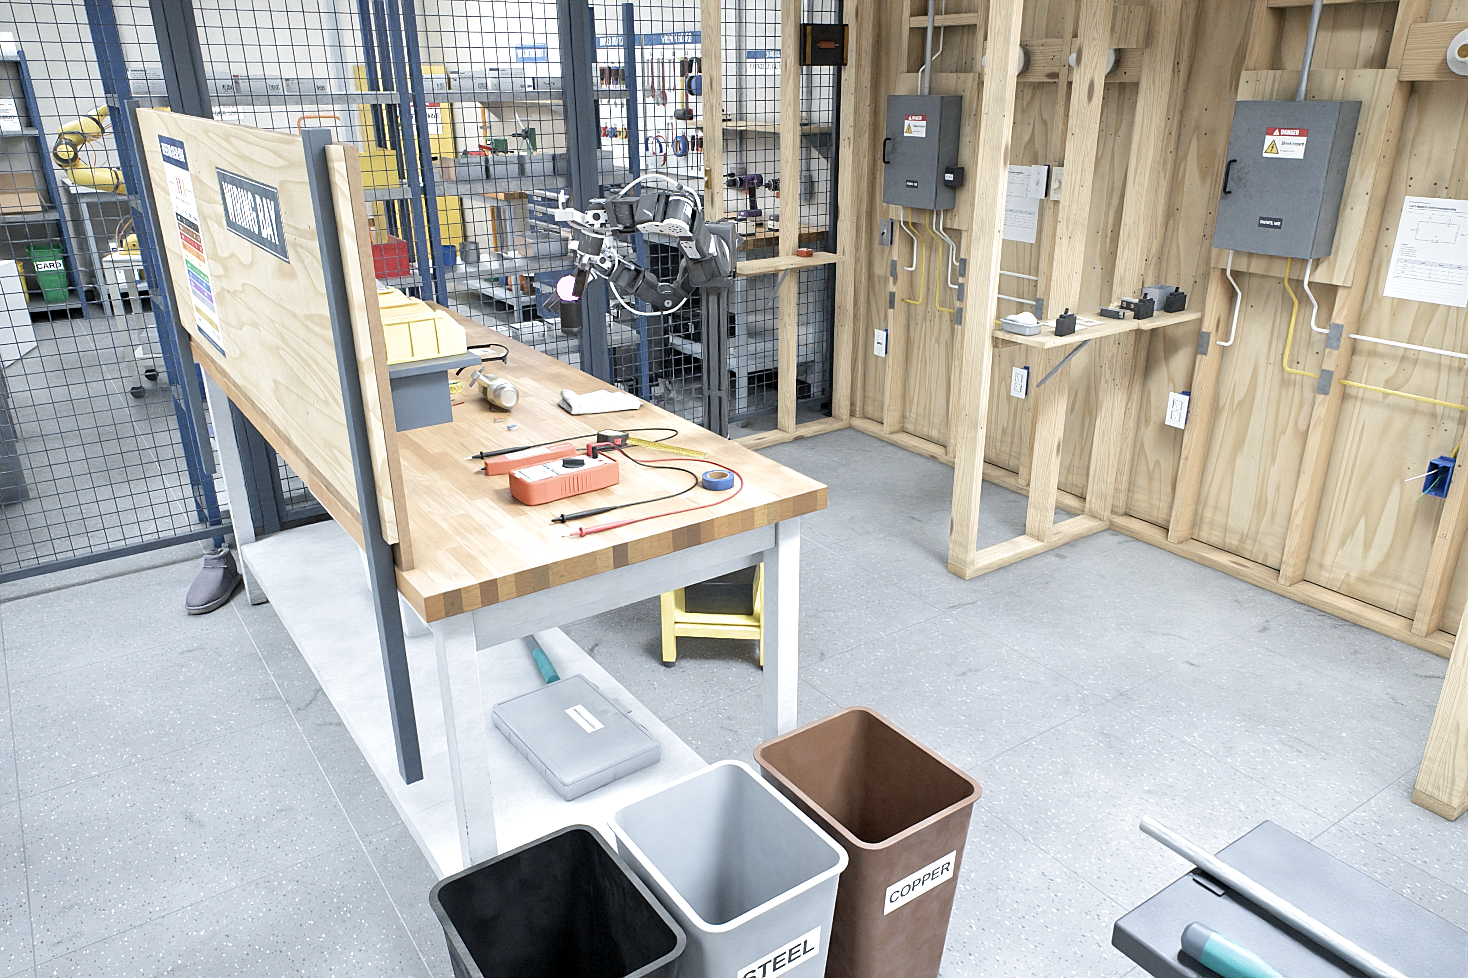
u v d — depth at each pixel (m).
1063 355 3.516
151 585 3.589
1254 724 2.787
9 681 3.032
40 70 7.381
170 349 3.844
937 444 4.759
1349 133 2.948
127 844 2.388
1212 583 3.545
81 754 2.704
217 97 3.374
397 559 1.632
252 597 3.426
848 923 1.801
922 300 4.645
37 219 7.142
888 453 4.765
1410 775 2.587
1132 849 2.345
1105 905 2.190
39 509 4.222
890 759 2.005
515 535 1.742
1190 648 3.151
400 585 1.636
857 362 5.041
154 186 2.817
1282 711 2.843
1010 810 2.469
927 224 4.337
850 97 4.561
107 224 7.868
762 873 1.875
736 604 3.034
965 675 3.017
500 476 1.997
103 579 3.635
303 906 2.205
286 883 2.267
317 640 2.790
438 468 2.040
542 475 1.879
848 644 3.184
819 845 1.714
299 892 2.242
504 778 2.239
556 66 6.998
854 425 5.082
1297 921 0.979
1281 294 3.336
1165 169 3.526
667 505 1.858
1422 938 0.982
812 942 1.679
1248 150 3.102
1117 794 2.522
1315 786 2.548
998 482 4.385
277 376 2.015
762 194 5.455
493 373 2.680
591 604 1.851
